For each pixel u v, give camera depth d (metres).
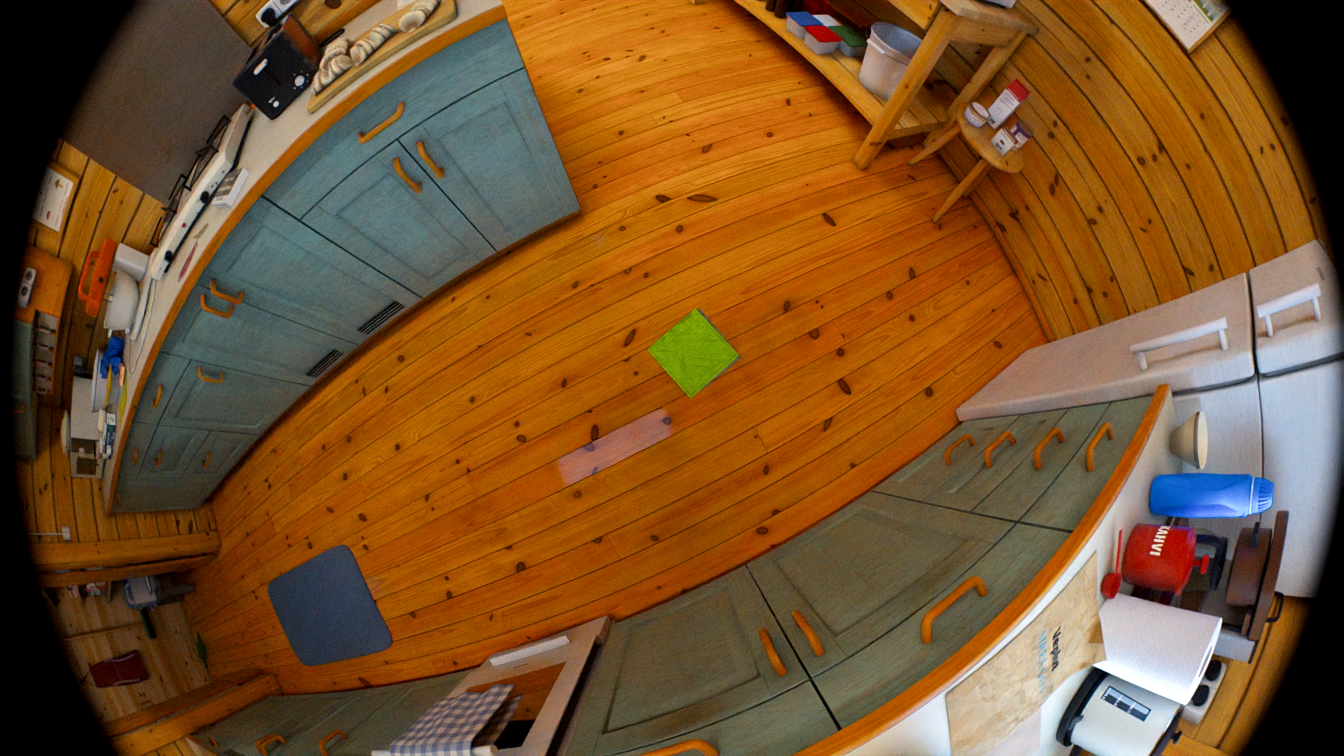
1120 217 0.657
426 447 1.202
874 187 1.343
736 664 0.579
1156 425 0.316
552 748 0.477
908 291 1.281
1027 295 1.288
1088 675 0.261
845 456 1.203
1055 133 0.753
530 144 0.816
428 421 1.214
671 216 1.313
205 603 1.010
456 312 1.266
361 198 0.646
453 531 1.164
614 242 1.299
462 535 1.162
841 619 0.560
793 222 1.312
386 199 0.698
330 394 1.225
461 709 0.530
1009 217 1.201
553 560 1.156
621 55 1.448
